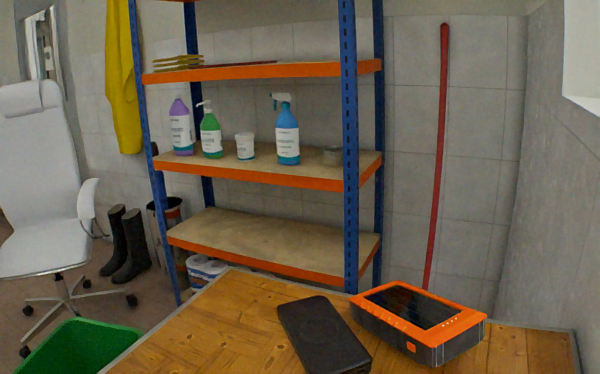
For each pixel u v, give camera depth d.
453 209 1.361
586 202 0.424
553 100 0.676
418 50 1.251
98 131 2.181
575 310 0.397
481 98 1.203
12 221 1.506
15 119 1.443
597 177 0.388
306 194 1.631
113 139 2.130
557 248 0.549
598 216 0.370
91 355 0.986
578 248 0.433
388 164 1.427
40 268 1.280
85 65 2.072
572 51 0.570
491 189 1.275
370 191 1.494
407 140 1.367
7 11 2.411
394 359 0.383
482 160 1.262
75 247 1.386
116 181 2.235
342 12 0.977
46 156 1.537
